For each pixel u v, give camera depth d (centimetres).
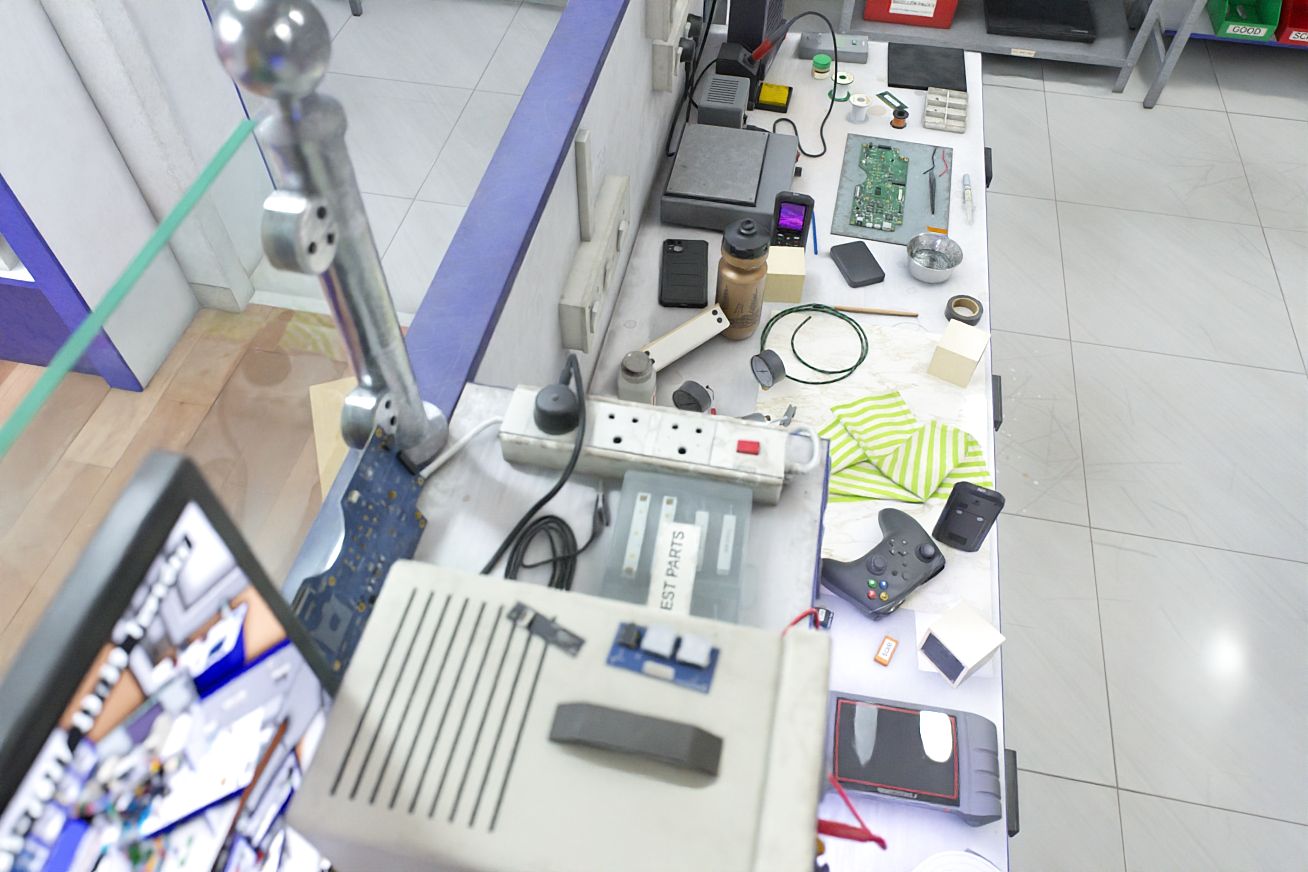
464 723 42.9
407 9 351.3
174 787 35.4
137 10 202.7
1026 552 210.3
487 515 72.8
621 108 129.8
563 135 102.8
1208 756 182.7
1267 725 186.5
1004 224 278.7
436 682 44.1
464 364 82.3
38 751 27.9
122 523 31.4
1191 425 232.8
